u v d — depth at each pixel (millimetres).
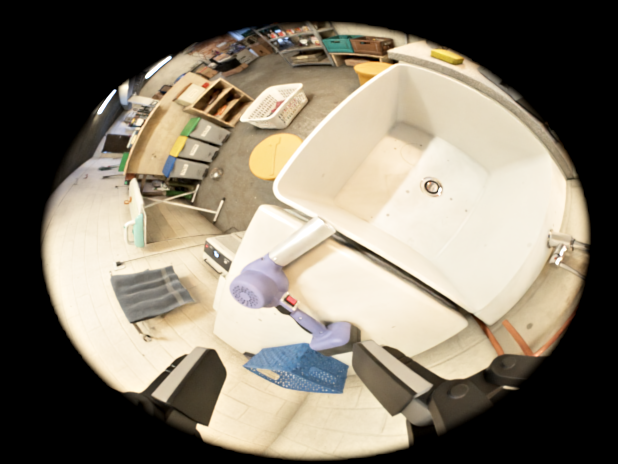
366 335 250
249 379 362
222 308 389
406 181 414
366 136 308
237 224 1366
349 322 254
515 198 157
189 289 683
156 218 981
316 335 216
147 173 878
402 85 146
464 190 345
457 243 362
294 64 580
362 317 243
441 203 390
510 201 176
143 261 588
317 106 854
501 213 209
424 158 368
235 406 170
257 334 367
